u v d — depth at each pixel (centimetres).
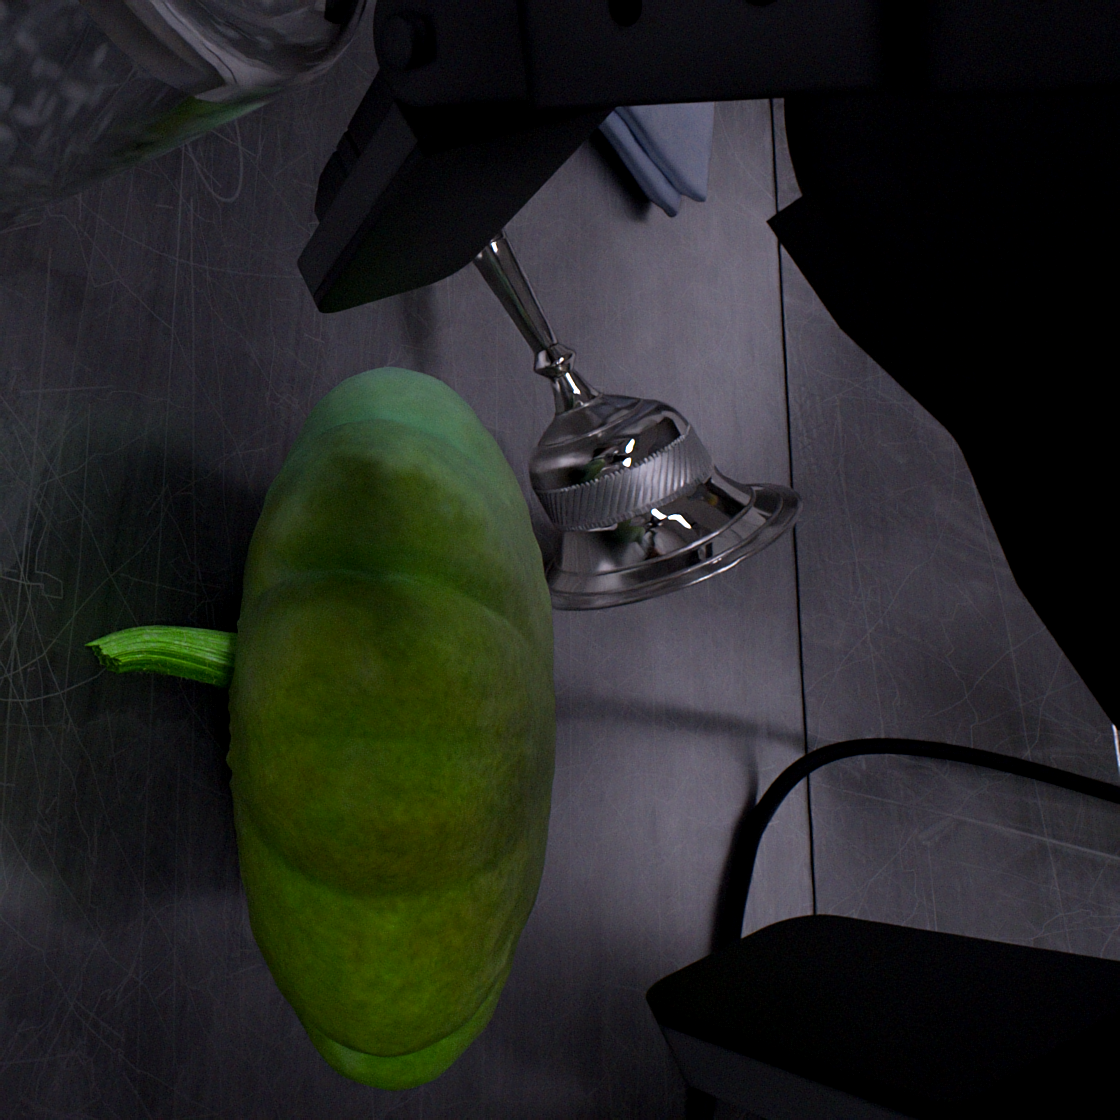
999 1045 7.0
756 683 41.7
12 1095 18.7
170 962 21.3
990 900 37.9
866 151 5.4
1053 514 5.0
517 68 7.7
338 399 19.6
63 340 22.1
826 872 41.9
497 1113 27.2
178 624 22.9
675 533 27.6
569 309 36.7
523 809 15.7
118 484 22.5
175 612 22.9
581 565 29.4
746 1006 8.9
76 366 22.2
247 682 16.2
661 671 36.8
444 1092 26.0
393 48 8.9
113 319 23.1
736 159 49.7
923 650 41.8
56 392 21.8
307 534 16.0
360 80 30.7
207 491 24.1
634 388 38.9
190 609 23.2
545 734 16.7
